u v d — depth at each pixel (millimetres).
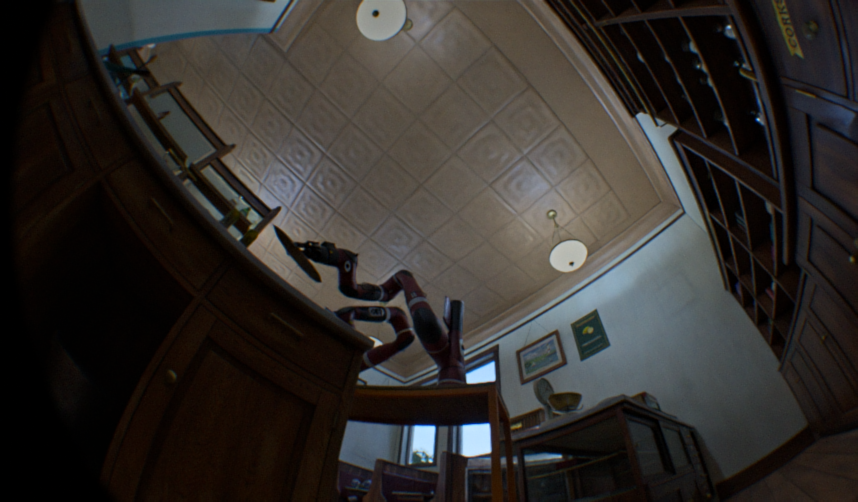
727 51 836
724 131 1225
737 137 1021
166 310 474
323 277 4483
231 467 251
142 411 162
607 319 3562
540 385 1478
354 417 1158
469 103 3226
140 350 408
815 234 473
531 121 3347
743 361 1863
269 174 3512
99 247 306
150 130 791
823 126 301
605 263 4245
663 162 3200
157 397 213
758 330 1906
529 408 3360
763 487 665
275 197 3701
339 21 2657
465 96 3181
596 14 1489
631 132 3363
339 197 3753
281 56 2756
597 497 748
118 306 396
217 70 2679
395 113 3244
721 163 1237
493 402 870
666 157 2951
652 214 4002
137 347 402
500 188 3765
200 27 1292
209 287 471
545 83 3141
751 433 1305
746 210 1237
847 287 348
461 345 1320
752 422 1374
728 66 867
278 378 490
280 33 2497
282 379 497
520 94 3192
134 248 360
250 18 1837
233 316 489
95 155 251
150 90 826
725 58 852
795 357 1049
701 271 2928
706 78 1143
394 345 1442
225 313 475
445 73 3050
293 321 627
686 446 1243
